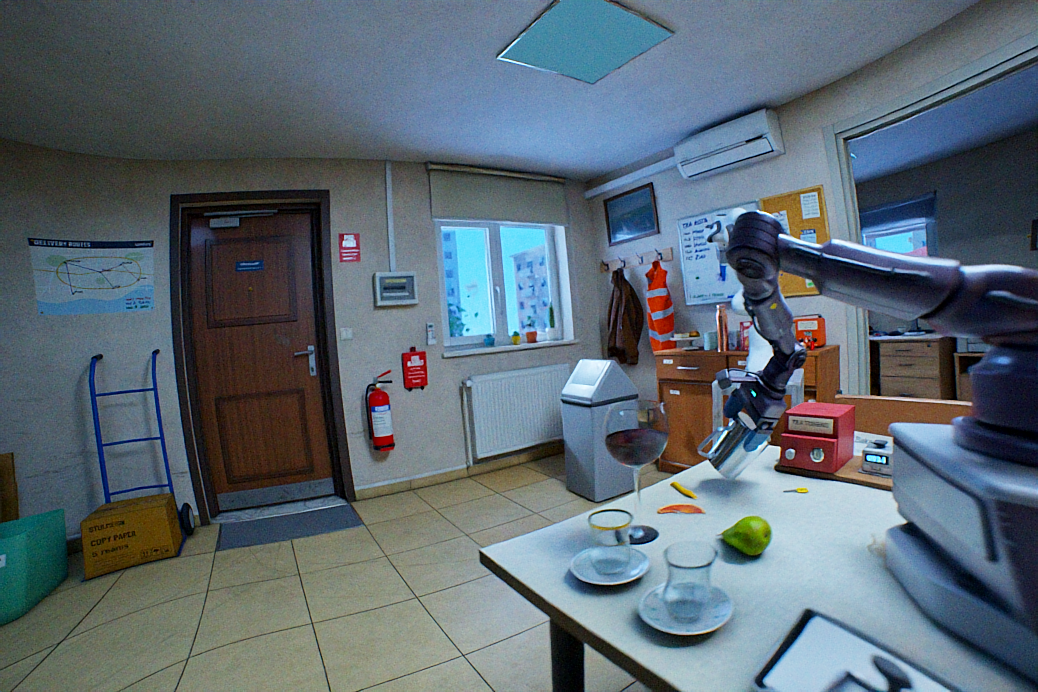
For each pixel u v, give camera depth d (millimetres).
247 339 2789
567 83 2185
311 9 1367
